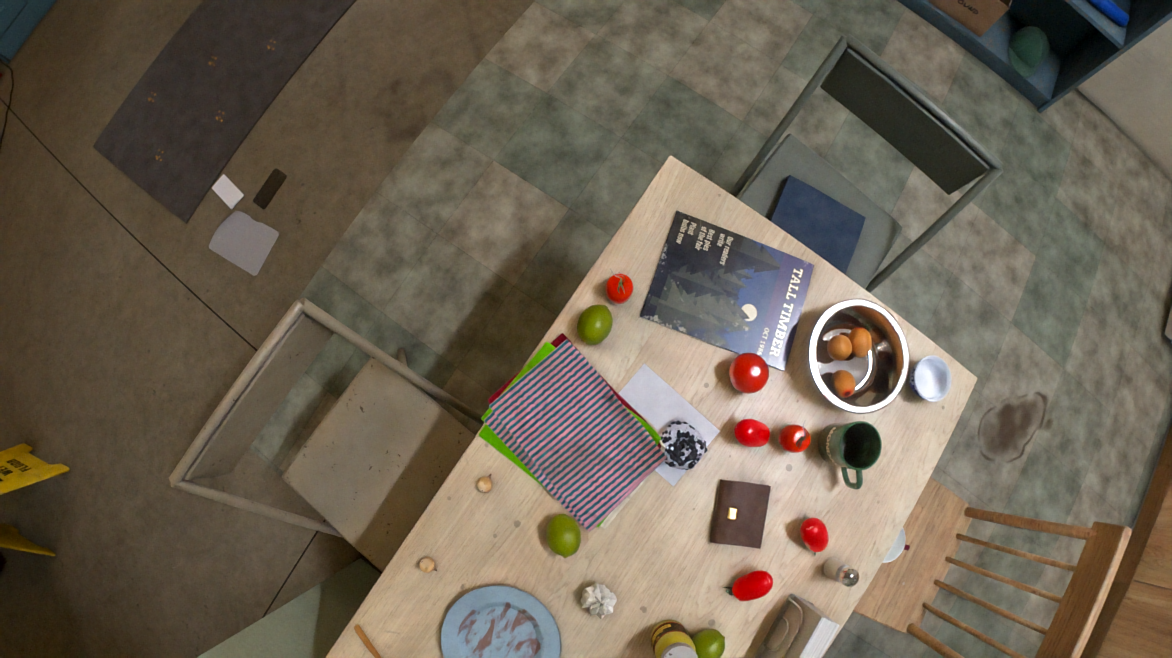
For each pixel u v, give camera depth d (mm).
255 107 1886
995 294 1766
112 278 1800
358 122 1874
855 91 1135
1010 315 1754
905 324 1007
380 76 1901
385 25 1936
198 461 938
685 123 1860
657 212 1042
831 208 1307
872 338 993
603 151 1845
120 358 1755
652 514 961
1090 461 1668
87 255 1816
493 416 978
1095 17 1405
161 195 1839
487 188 1828
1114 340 1736
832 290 1018
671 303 1010
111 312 1781
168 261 1807
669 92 1878
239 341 1761
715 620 931
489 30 1924
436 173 1838
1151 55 1520
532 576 946
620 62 1897
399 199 1826
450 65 1903
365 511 1242
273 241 1811
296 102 1892
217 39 1940
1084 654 1511
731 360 1000
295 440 1710
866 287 1355
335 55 1919
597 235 1801
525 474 973
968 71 1904
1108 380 1713
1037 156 1849
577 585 944
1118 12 1362
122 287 1795
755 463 972
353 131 1868
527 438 970
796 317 1005
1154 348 1728
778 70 1893
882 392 939
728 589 939
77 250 1820
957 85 1892
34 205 1856
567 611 937
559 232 1804
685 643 829
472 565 950
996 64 1869
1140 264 1782
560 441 968
